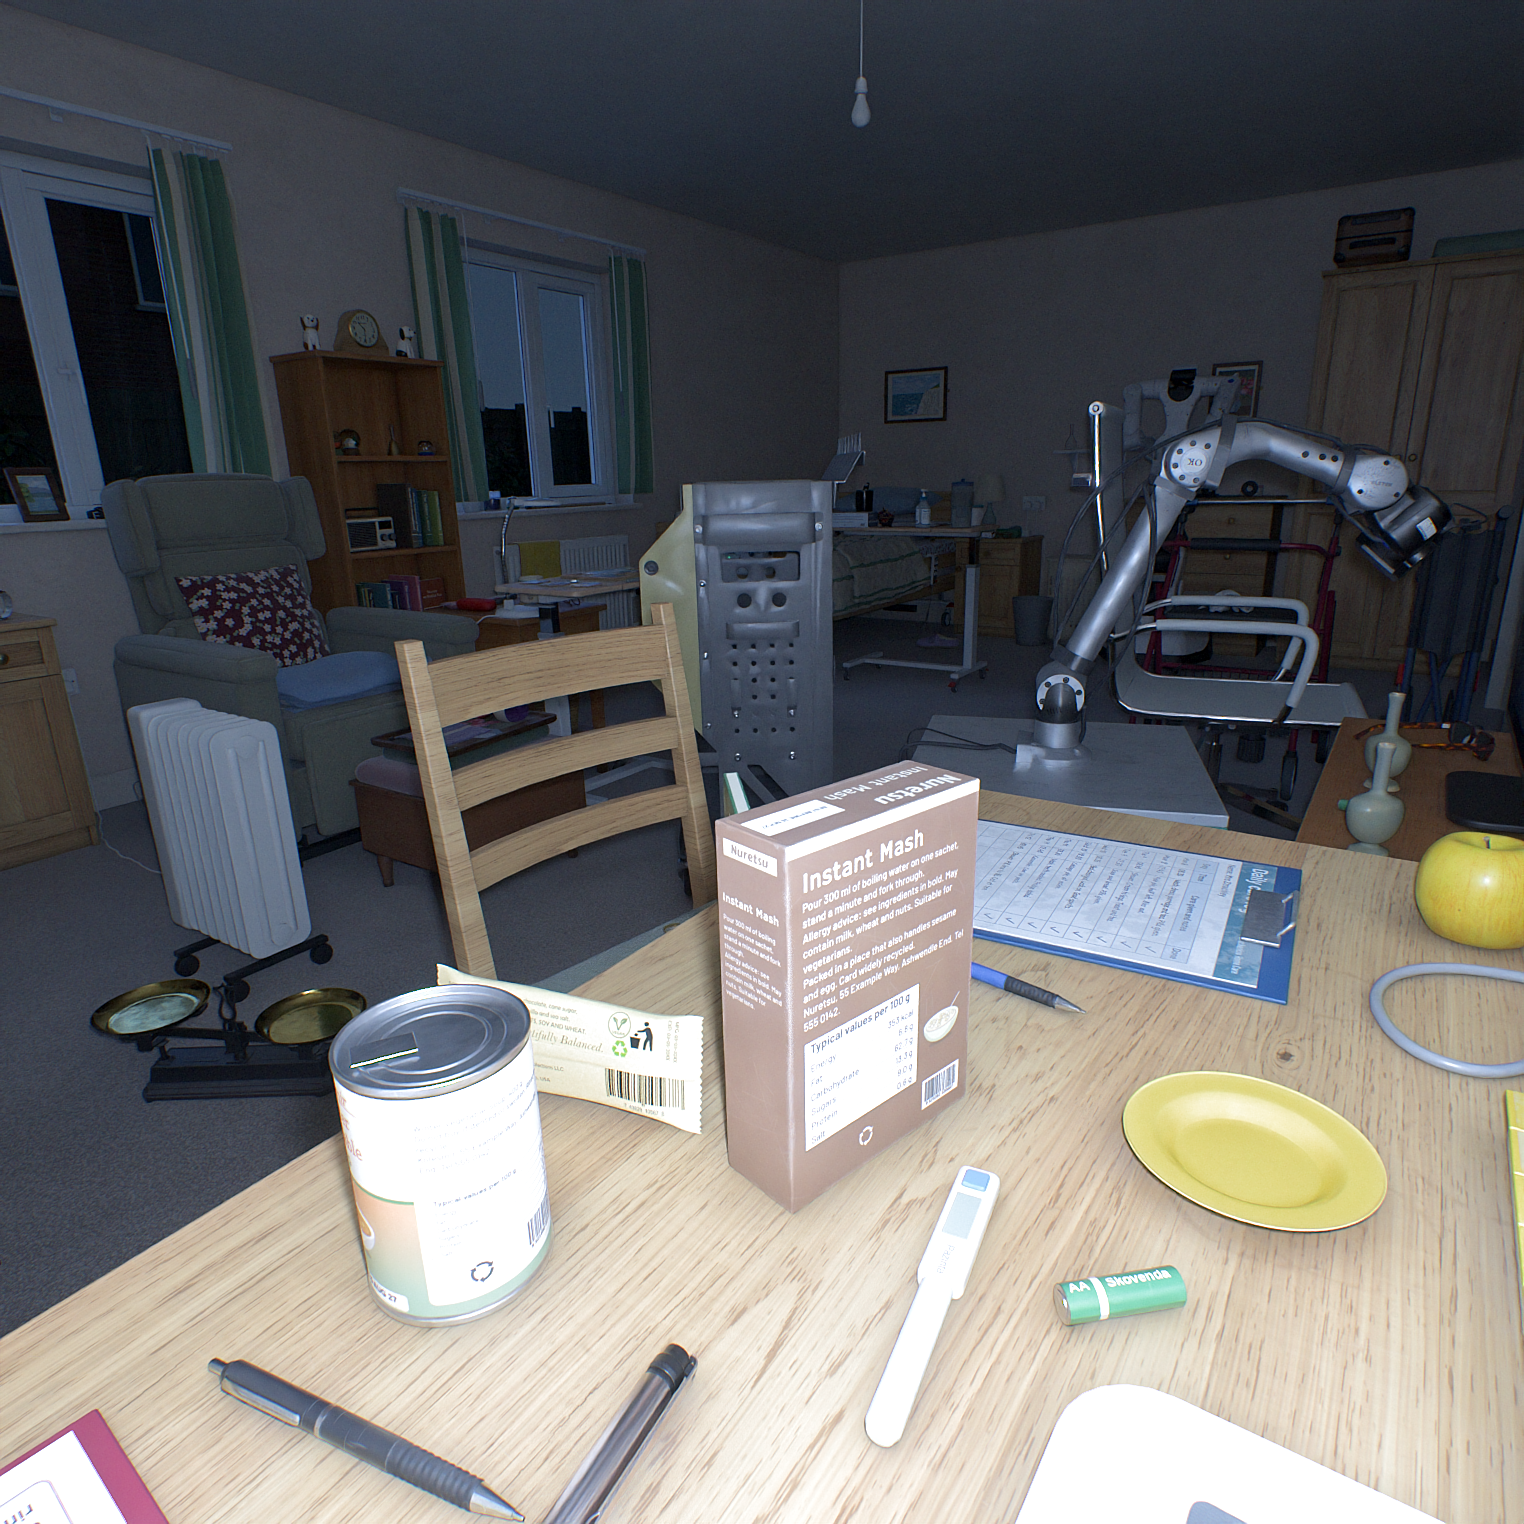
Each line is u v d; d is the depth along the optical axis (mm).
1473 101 3827
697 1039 475
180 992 1797
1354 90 3688
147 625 2919
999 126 4000
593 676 1310
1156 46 3260
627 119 3823
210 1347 370
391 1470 317
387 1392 350
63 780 2865
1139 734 1567
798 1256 406
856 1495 311
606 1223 427
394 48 3140
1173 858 794
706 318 5557
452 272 4012
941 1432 331
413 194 3835
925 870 442
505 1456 326
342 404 3780
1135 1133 454
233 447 3404
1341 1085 509
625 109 3718
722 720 2378
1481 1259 396
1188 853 803
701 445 5686
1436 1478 311
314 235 3628
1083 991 605
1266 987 599
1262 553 5226
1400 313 4542
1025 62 3368
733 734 2389
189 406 3273
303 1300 390
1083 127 4034
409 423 3968
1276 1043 547
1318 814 1294
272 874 2052
